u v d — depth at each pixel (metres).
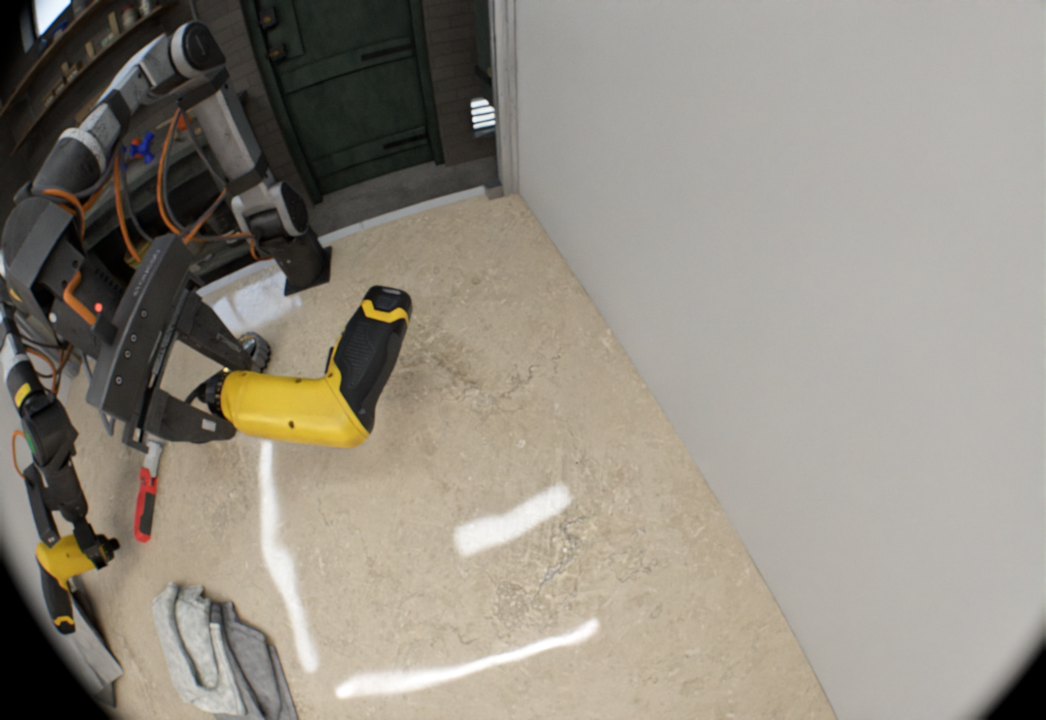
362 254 0.549
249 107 1.278
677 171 0.254
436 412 0.394
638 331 0.401
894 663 0.087
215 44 0.196
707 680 0.205
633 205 0.327
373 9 1.323
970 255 0.079
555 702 0.201
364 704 0.174
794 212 0.171
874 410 0.145
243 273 0.525
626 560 0.299
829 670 0.158
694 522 0.320
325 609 0.239
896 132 0.097
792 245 0.180
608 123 0.313
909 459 0.121
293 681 0.169
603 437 0.383
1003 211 0.058
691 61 0.194
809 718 0.134
